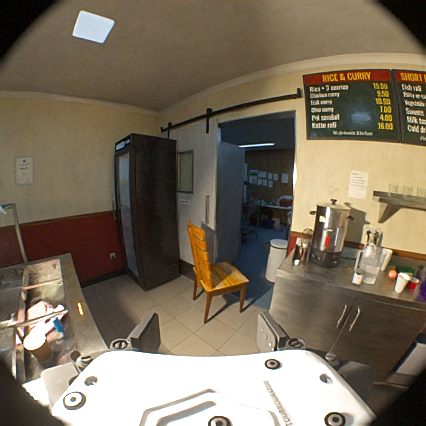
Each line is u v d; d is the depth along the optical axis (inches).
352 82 33.43
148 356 2.02
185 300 74.54
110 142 76.55
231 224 98.90
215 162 69.86
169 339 50.91
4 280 22.12
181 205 87.21
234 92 61.20
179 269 96.62
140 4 20.14
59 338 18.10
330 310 30.99
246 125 120.58
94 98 62.29
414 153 27.00
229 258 102.43
